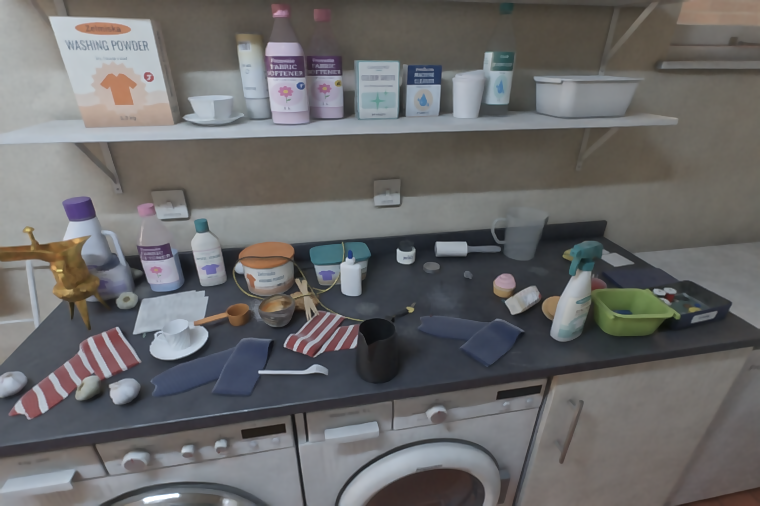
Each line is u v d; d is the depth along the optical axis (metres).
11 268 1.145
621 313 0.995
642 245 1.562
